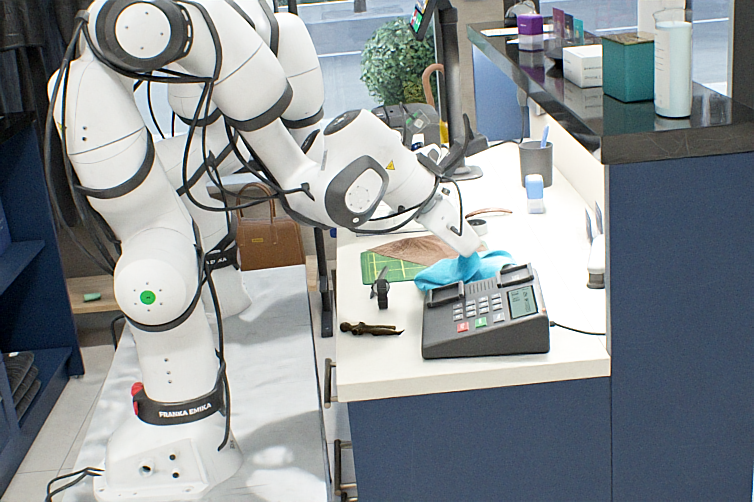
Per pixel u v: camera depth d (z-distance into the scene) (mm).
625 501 1450
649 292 1340
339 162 1450
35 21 2943
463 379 1370
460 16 3609
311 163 1544
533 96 1714
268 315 2050
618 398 1392
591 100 1487
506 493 1435
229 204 3804
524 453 1414
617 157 1274
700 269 1332
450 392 1376
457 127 2312
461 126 2316
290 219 3412
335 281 2328
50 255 3089
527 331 1383
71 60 1316
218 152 1986
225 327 2008
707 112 1343
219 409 1441
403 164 1497
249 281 2254
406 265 1786
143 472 1416
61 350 3170
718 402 1402
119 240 1395
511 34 2298
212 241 2020
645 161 1280
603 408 1396
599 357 1372
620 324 1354
